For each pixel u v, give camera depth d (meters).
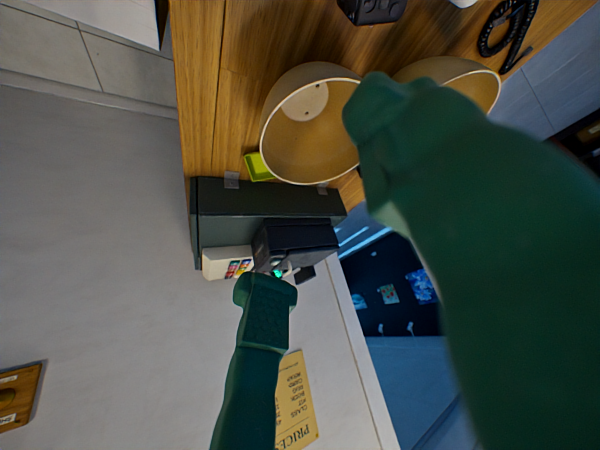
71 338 0.520
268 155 0.295
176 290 0.691
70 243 0.613
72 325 0.532
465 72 0.220
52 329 0.511
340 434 0.705
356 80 0.196
